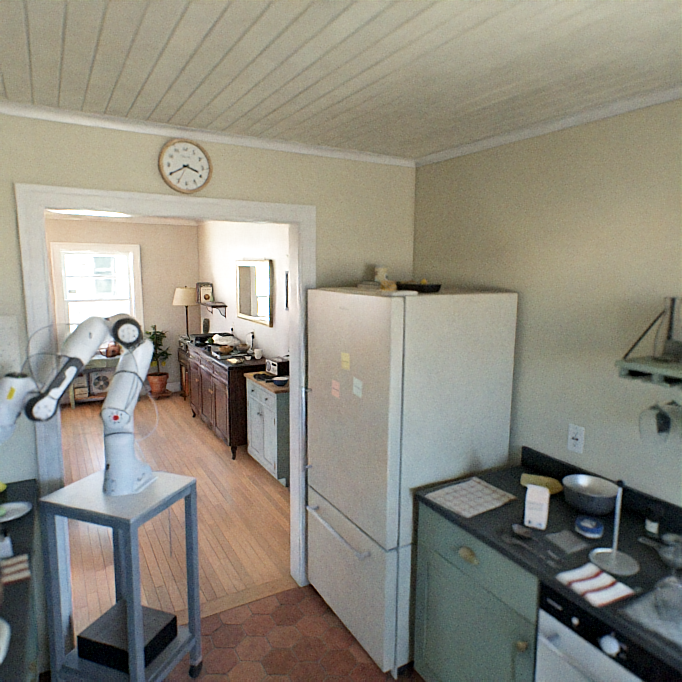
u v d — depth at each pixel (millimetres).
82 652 2139
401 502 2173
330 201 2747
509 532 1809
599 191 2017
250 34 1376
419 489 2213
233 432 4826
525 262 2346
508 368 2383
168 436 5516
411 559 2244
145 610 2285
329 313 2468
